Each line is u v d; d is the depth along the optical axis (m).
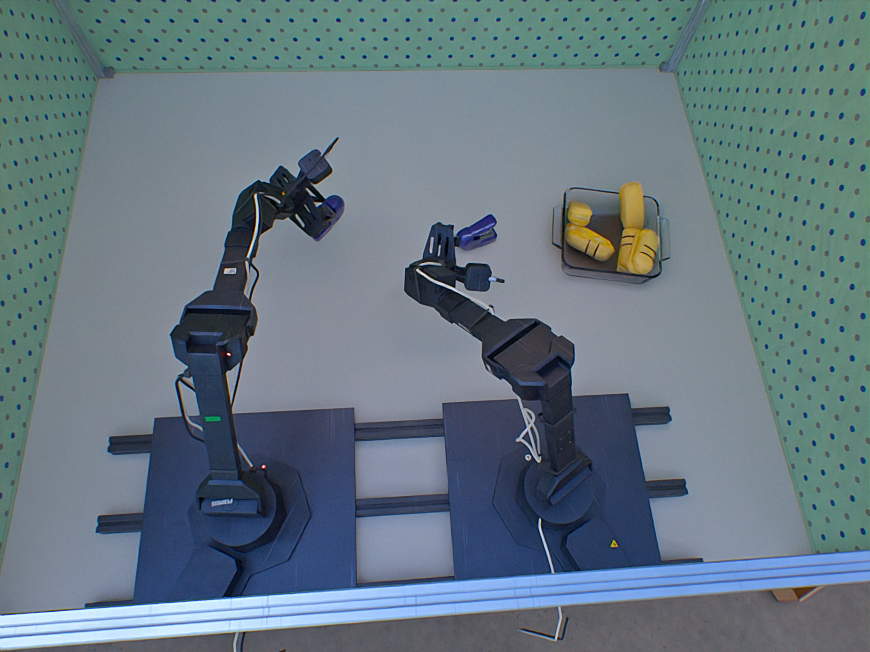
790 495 1.230
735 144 1.393
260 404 1.245
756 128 1.312
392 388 1.273
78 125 1.446
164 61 1.544
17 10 1.222
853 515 1.078
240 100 1.552
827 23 1.090
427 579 1.103
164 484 1.138
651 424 1.267
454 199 1.468
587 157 1.540
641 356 1.332
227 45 1.513
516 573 1.110
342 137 1.523
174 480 1.142
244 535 1.034
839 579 0.406
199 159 1.474
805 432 1.195
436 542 1.158
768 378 1.307
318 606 0.387
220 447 0.932
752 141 1.328
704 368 1.329
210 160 1.475
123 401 1.232
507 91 1.612
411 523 1.169
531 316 1.356
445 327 1.334
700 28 1.524
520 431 1.214
